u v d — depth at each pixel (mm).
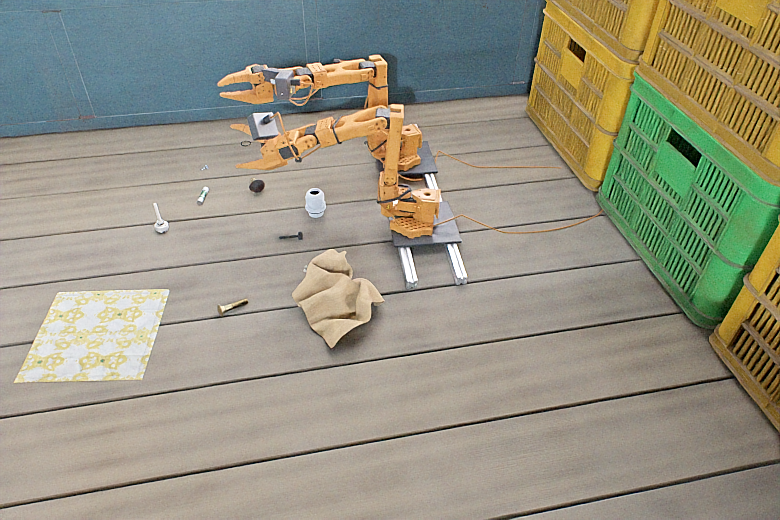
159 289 1109
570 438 892
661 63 1062
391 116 1054
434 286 1132
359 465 853
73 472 837
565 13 1351
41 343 1008
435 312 1080
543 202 1338
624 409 932
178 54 1452
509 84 1695
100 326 1038
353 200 1331
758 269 898
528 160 1467
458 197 1347
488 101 1698
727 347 978
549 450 876
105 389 943
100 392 938
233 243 1213
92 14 1355
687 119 1000
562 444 884
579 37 1315
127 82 1471
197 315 1063
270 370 976
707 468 859
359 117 1093
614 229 1269
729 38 897
